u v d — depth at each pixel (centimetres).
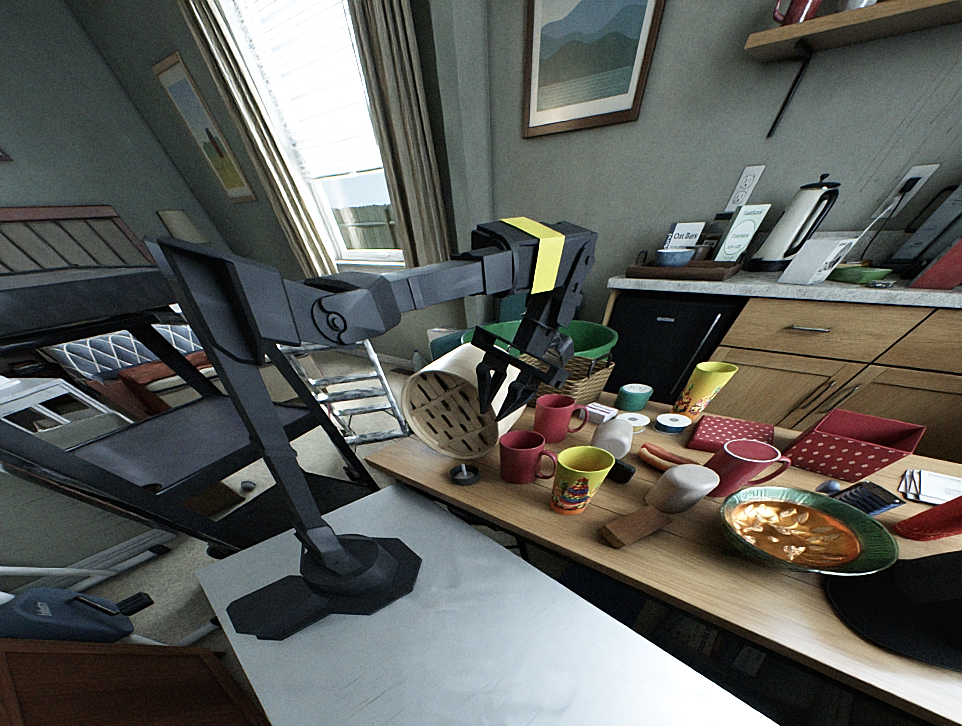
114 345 175.6
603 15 92.0
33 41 181.7
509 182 136.8
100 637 86.4
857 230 98.7
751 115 92.6
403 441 63.3
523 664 37.4
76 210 220.1
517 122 120.5
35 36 181.2
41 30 181.3
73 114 202.5
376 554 40.9
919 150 83.5
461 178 133.2
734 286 92.5
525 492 50.4
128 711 59.4
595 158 116.9
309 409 87.9
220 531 80.0
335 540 32.8
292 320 16.1
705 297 104.8
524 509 47.5
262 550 52.2
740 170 101.5
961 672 29.2
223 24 141.3
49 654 60.2
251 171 206.4
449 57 106.6
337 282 18.1
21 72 184.6
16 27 176.6
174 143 223.0
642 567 39.1
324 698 35.6
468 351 45.0
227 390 20.4
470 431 52.3
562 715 33.5
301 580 41.5
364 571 39.0
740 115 93.6
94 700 57.2
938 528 37.4
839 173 92.5
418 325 237.6
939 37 71.9
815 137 90.0
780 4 78.3
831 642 31.6
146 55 180.7
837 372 96.6
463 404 47.0
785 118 90.1
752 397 115.4
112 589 122.9
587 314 163.9
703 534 42.5
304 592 40.2
